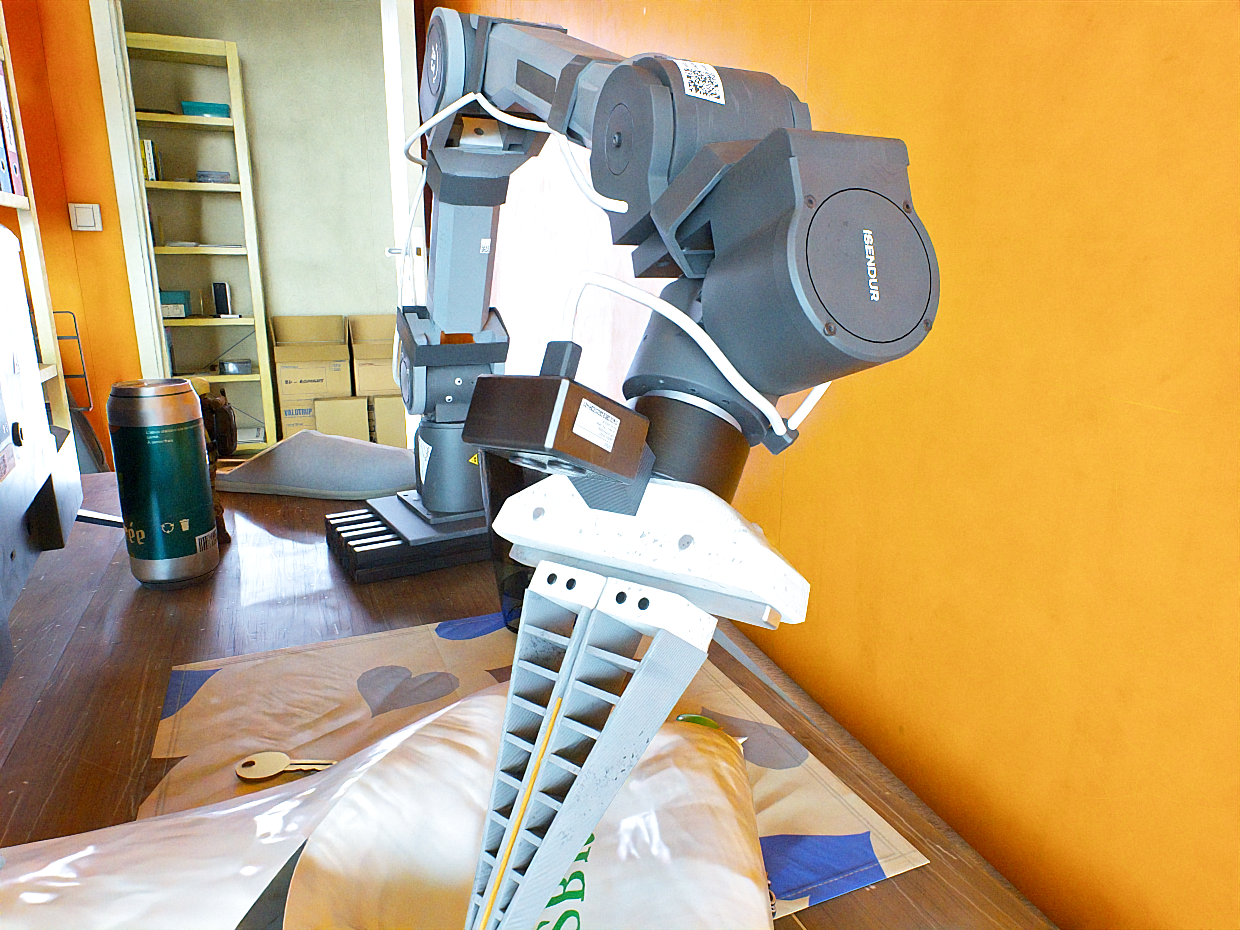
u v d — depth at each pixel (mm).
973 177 429
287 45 3976
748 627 724
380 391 4245
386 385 4250
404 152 550
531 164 1396
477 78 479
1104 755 377
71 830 380
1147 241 339
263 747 445
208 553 668
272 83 3990
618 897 307
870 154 247
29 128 2419
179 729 462
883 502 523
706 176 270
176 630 586
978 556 446
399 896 285
